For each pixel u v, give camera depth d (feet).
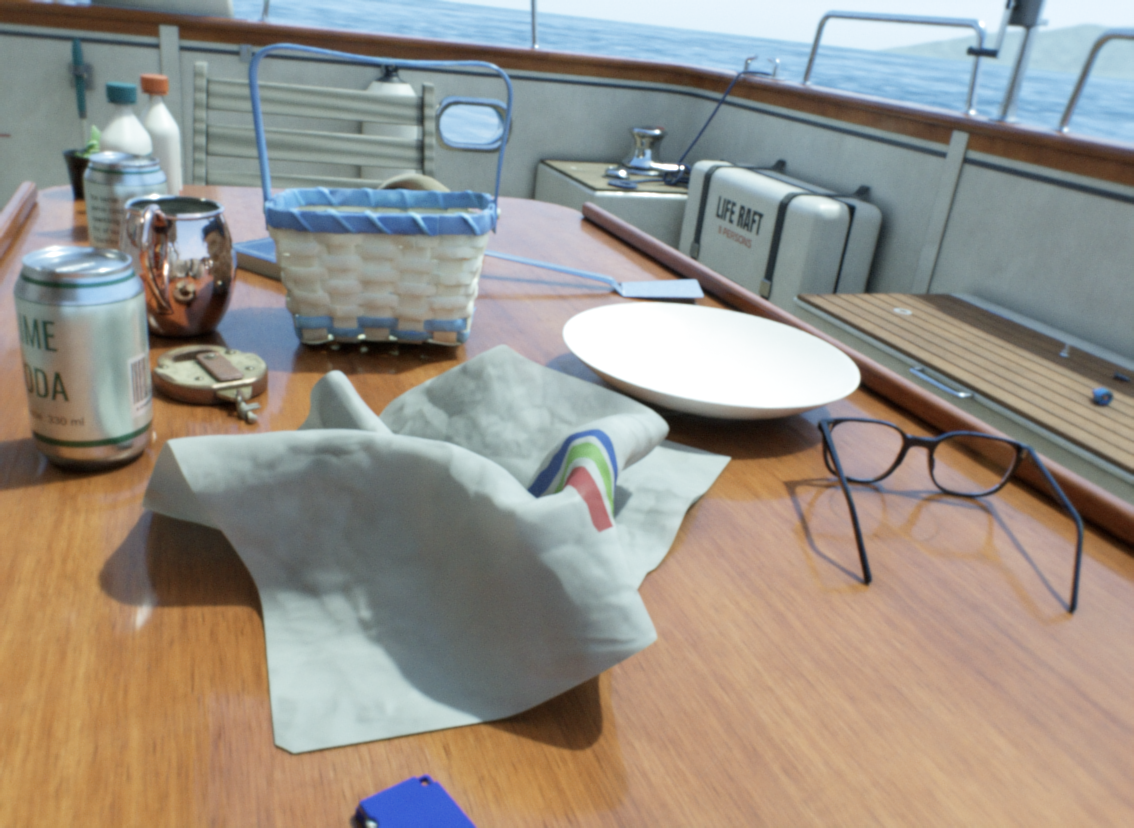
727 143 11.865
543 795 1.169
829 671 1.462
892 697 1.420
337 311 2.431
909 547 1.858
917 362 6.341
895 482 2.132
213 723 1.222
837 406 2.542
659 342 2.741
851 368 2.477
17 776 1.110
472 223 2.367
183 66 10.648
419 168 6.083
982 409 5.881
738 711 1.353
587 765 1.224
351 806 1.122
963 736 1.355
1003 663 1.531
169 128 3.561
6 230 3.049
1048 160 7.458
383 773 1.175
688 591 1.628
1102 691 1.490
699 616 1.562
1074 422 5.463
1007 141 7.820
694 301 3.370
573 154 12.717
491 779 1.185
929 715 1.390
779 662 1.470
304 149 5.900
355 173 11.801
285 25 10.807
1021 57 7.805
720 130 12.006
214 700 1.261
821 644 1.526
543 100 12.270
